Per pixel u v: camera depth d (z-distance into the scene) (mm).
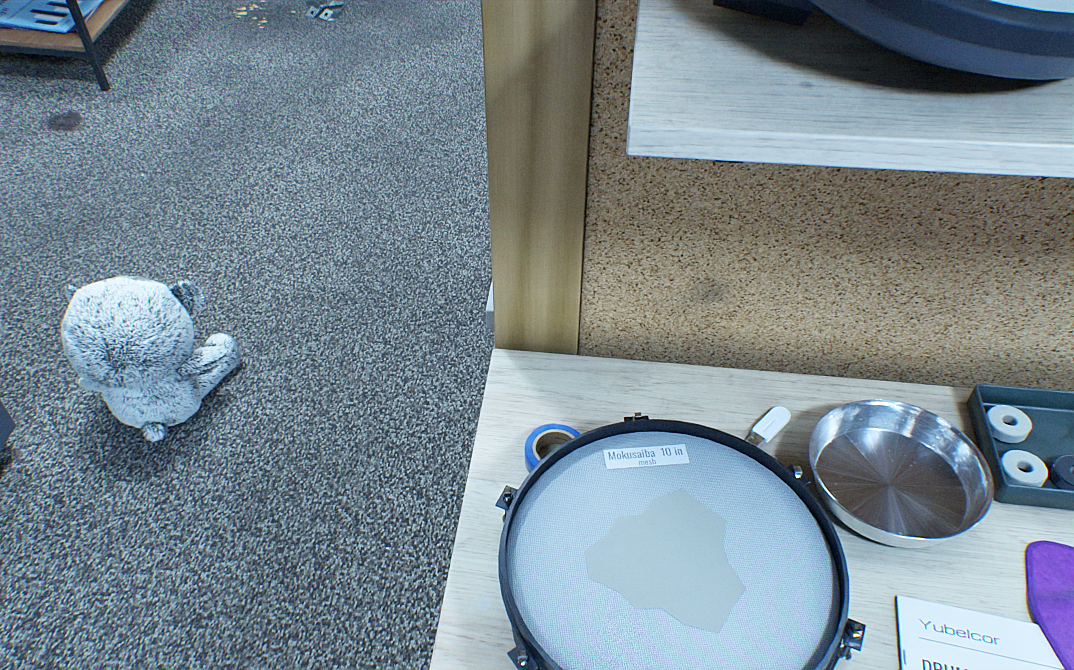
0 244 2353
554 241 886
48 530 1777
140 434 1932
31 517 1798
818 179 811
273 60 2972
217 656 1599
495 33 741
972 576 798
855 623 689
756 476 776
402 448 1898
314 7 3170
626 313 952
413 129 2702
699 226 862
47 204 2464
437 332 2128
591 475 778
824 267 879
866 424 889
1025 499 838
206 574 1706
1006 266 854
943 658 744
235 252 2328
